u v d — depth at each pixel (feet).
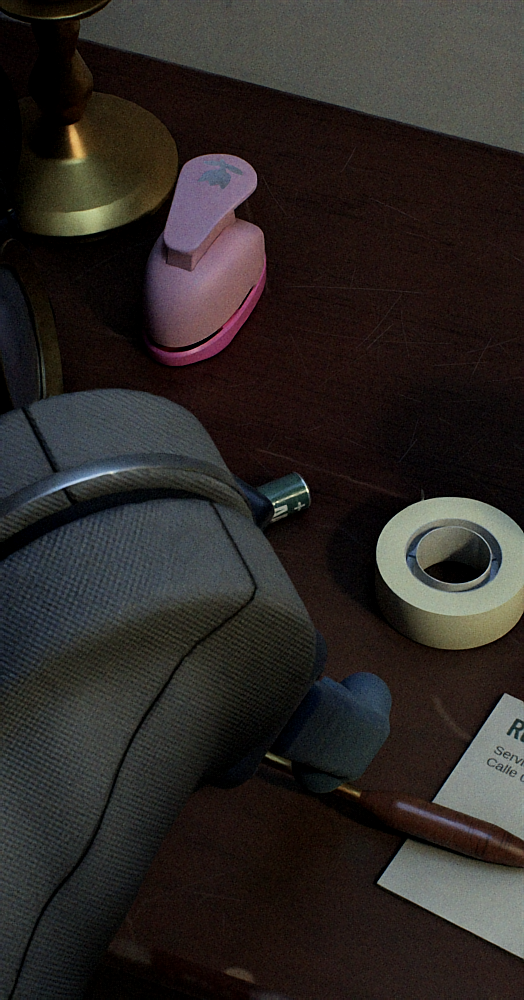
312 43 3.555
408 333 3.241
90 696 1.680
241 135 3.501
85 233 3.345
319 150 3.480
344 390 3.173
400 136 3.499
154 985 2.832
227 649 1.724
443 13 3.428
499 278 3.309
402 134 3.502
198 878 2.691
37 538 1.697
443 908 2.658
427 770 2.784
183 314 3.139
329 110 3.536
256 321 3.256
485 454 3.100
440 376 3.189
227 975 2.614
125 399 1.766
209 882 2.688
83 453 1.718
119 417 1.749
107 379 3.187
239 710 1.794
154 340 3.177
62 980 1.730
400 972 2.615
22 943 1.689
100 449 1.722
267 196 3.417
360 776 2.596
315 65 3.582
